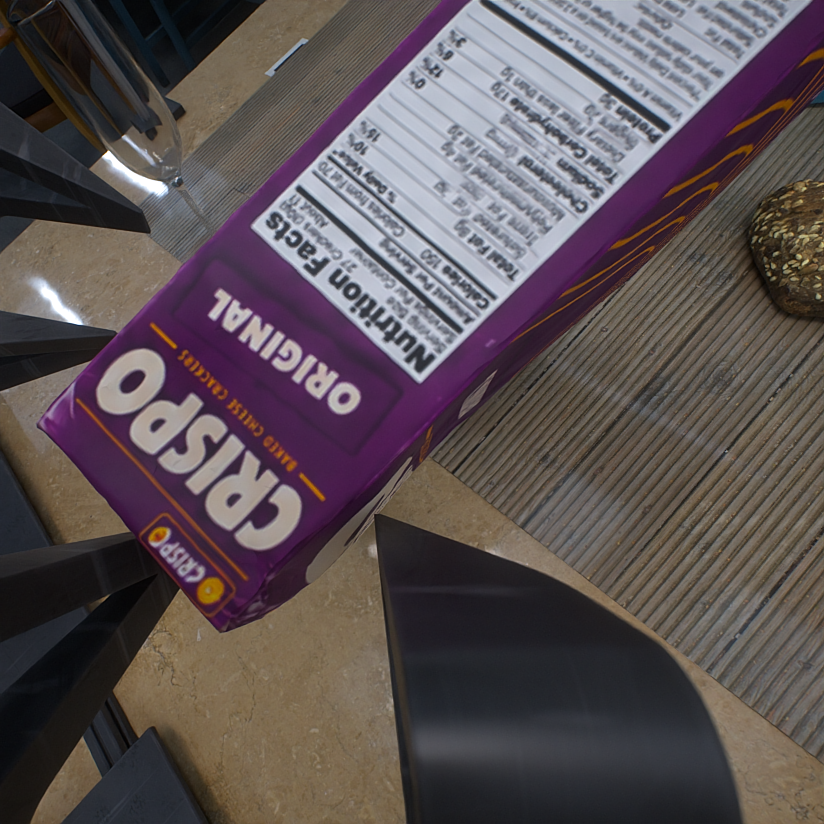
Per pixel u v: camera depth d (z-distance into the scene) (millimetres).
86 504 394
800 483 247
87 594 77
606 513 270
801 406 260
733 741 220
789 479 249
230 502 86
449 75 84
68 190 136
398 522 90
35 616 67
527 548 278
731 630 233
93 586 78
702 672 233
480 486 297
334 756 268
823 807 204
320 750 272
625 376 295
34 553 76
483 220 80
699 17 78
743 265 299
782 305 273
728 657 230
